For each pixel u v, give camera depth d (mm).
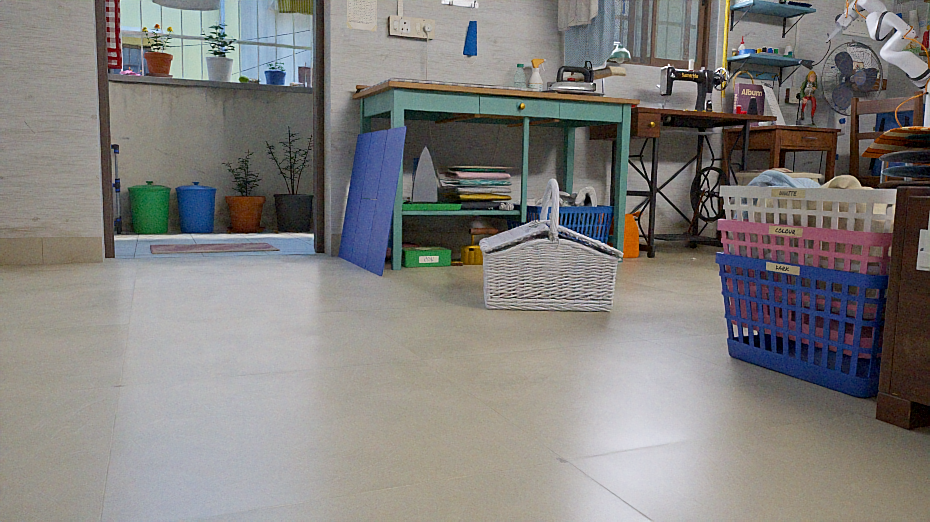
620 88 4056
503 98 3154
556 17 3845
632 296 2491
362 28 3443
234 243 3941
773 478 982
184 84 4702
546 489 933
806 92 4255
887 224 1288
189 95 4767
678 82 4208
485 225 3824
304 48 5181
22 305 2105
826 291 1381
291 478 951
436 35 3593
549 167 3936
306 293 2416
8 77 2905
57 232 3038
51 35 2946
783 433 1159
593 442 1103
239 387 1347
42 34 2933
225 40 4967
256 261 3255
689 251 4122
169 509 857
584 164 4021
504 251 2136
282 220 4872
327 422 1167
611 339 1815
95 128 3048
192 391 1317
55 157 3003
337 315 2051
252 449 1047
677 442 1110
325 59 3501
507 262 2148
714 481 968
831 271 1361
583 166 4020
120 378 1390
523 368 1522
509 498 904
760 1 4125
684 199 4326
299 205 4853
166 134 4740
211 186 4888
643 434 1142
